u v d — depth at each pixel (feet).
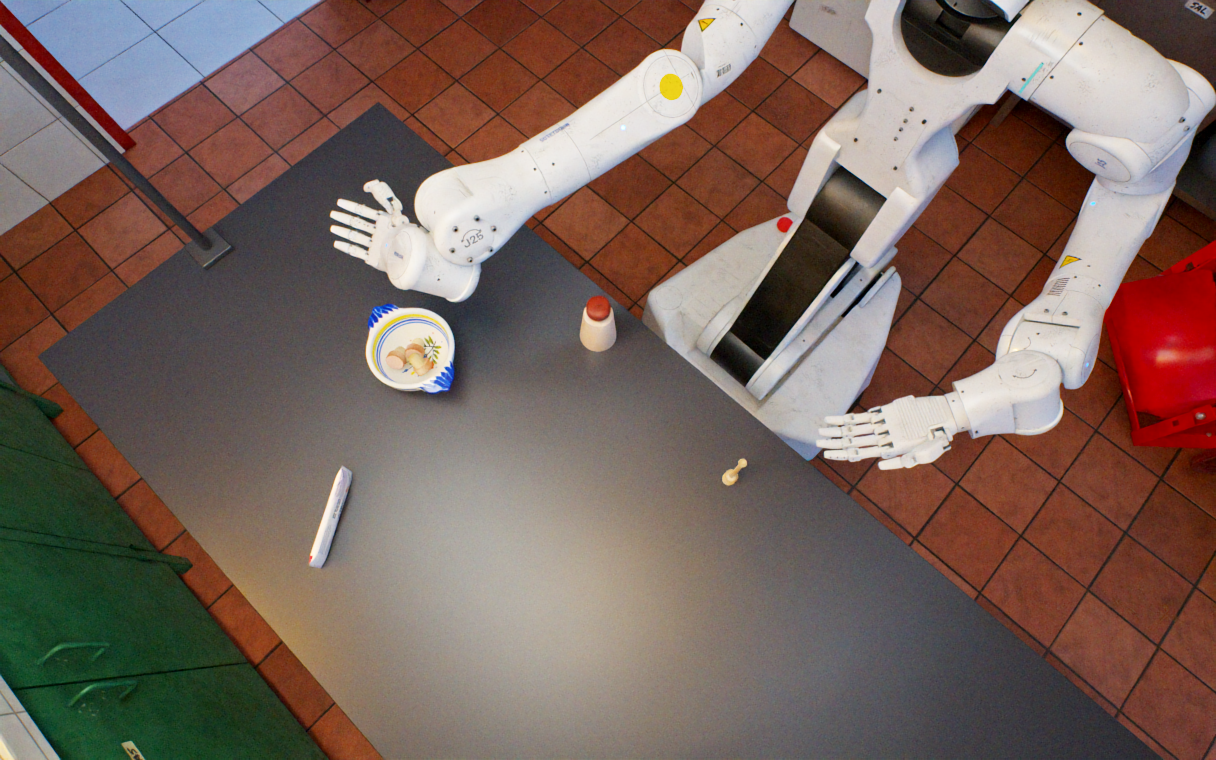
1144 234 2.944
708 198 6.951
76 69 7.381
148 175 6.930
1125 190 2.855
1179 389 5.367
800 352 4.722
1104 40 2.236
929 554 5.750
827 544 3.271
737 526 3.293
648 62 2.549
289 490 3.316
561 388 3.522
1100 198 3.039
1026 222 6.911
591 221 6.830
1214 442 6.118
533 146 2.557
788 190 6.998
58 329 6.327
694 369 3.571
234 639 5.429
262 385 3.500
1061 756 2.972
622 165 7.069
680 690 3.038
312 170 3.961
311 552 3.085
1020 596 5.647
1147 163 2.368
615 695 3.026
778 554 3.250
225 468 3.348
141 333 3.589
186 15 7.673
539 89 7.395
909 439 2.847
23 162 6.360
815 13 7.210
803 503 3.337
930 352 6.394
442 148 7.104
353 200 3.895
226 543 3.224
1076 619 5.590
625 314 3.675
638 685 3.042
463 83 7.408
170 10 7.694
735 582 3.202
